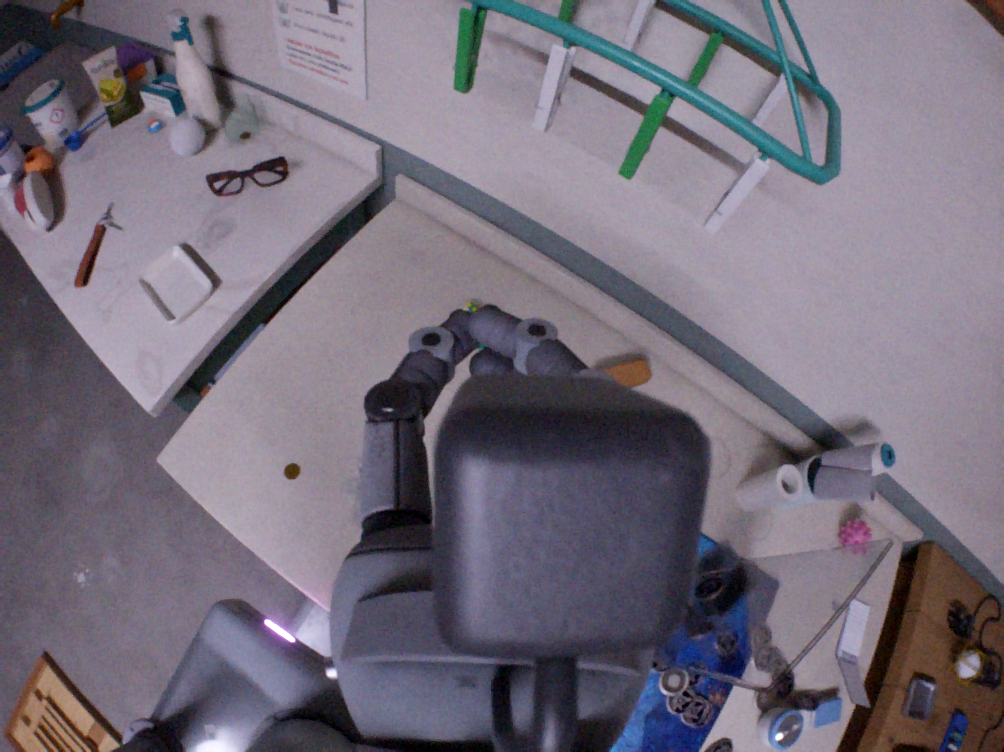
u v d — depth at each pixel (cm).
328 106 69.2
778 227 45.5
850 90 29.3
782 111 35.3
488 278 74.1
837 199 38.4
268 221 68.4
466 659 6.7
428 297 71.0
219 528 125.8
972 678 48.0
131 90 72.7
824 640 59.1
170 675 103.8
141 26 71.9
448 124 60.5
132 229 63.9
